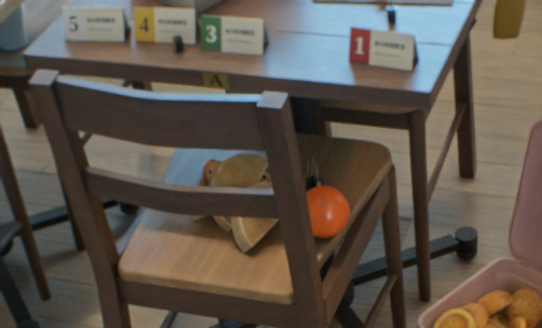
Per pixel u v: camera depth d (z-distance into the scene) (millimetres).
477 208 2847
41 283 2706
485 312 2322
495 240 2756
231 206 1846
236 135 1746
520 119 3101
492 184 2910
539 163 2311
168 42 2015
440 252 2665
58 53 2023
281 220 1839
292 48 1966
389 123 2409
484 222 2807
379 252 2761
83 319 2683
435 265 2711
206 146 1766
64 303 2728
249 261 2027
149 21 2012
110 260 2035
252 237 2029
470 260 2713
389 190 2245
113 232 2902
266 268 2010
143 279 2037
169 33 2010
